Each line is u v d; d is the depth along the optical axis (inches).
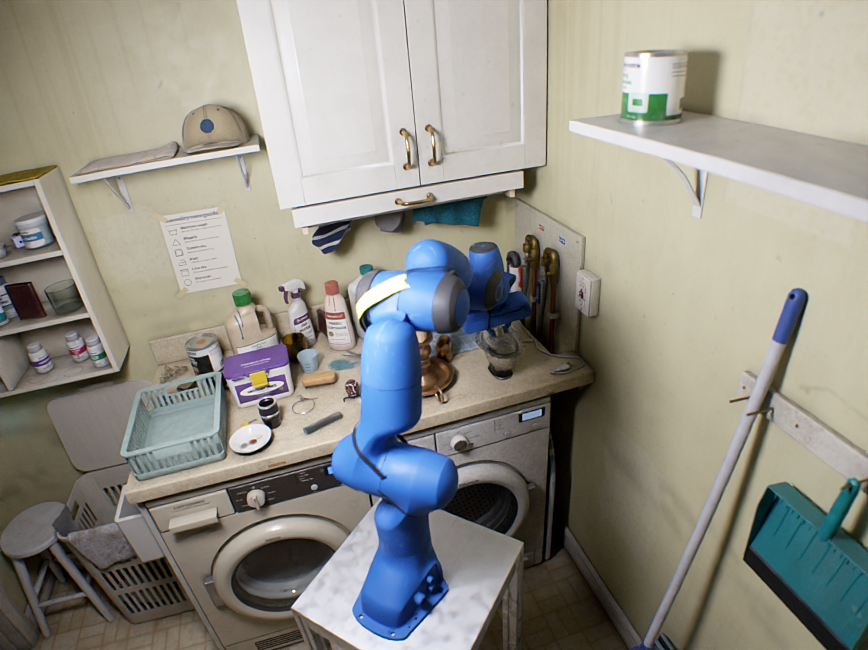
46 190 53.59
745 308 38.16
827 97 28.44
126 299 67.47
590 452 67.85
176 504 54.66
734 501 43.36
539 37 55.15
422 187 59.13
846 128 27.82
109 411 72.26
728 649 47.52
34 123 55.46
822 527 31.81
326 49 49.98
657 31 40.17
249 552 58.69
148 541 57.03
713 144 29.09
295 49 49.20
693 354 44.87
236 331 65.91
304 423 58.64
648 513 57.11
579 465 71.86
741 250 37.35
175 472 53.36
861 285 29.06
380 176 57.28
